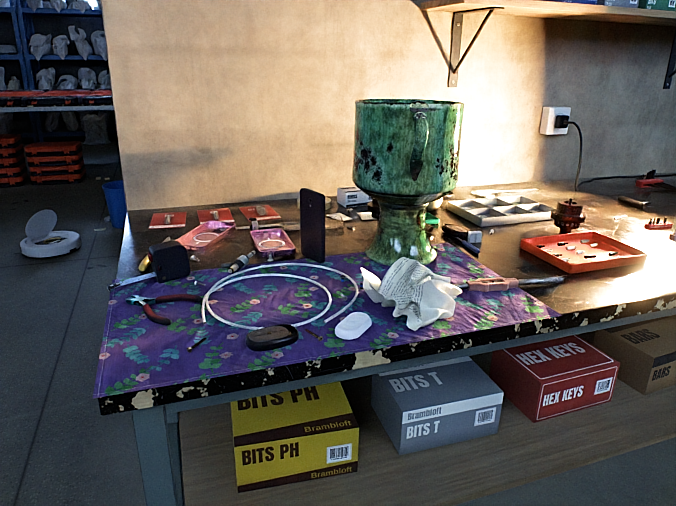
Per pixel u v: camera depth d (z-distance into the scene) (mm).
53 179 4794
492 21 1456
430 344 728
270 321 759
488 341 764
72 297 2589
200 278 901
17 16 6937
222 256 1005
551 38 1538
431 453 1350
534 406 1456
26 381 1915
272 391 707
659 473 1536
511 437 1412
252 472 1203
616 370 1525
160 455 676
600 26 1582
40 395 1838
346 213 1298
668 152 1858
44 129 7374
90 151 6490
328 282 895
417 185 886
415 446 1347
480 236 1106
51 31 7127
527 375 1472
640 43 1654
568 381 1461
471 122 1542
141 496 1426
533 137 1636
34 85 6709
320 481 1253
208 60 1242
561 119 1576
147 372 631
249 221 1221
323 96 1366
